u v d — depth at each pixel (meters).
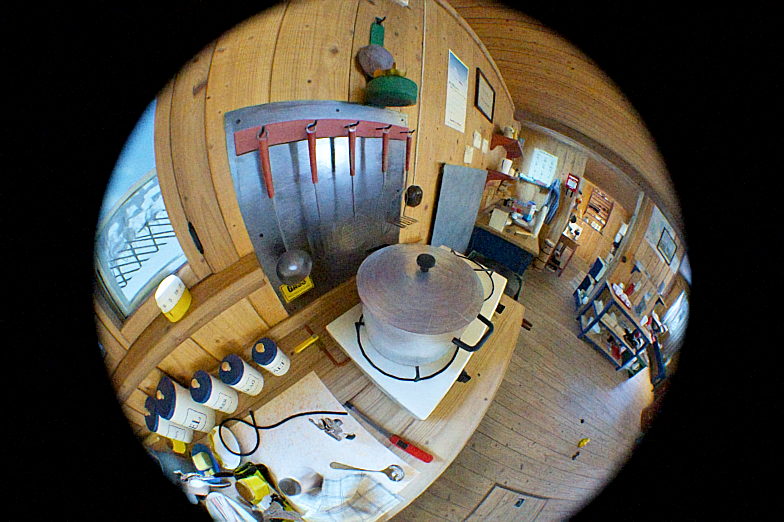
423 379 0.304
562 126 0.664
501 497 0.311
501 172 0.990
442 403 0.328
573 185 1.309
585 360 1.012
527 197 2.042
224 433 0.167
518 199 2.177
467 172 0.761
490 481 0.462
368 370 0.320
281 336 0.423
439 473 0.196
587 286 1.579
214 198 0.161
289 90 0.142
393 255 0.307
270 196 0.213
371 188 0.432
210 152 0.116
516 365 1.166
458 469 0.599
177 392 0.109
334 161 0.311
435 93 0.356
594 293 1.192
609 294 0.983
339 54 0.126
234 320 0.297
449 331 0.205
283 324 0.413
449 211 0.821
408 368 0.326
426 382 0.304
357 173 0.373
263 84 0.098
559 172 1.409
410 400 0.276
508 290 1.016
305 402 0.307
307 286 0.436
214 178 0.149
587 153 0.808
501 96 0.640
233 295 0.214
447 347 0.261
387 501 0.142
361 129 0.289
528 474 0.390
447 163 0.637
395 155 0.421
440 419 0.298
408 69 0.237
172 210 0.104
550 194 1.659
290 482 0.106
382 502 0.140
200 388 0.166
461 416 0.299
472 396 0.335
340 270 0.508
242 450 0.159
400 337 0.226
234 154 0.153
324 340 0.442
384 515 0.111
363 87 0.226
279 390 0.316
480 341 0.208
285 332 0.429
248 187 0.209
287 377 0.346
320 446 0.233
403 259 0.293
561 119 0.577
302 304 0.452
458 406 0.319
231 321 0.290
